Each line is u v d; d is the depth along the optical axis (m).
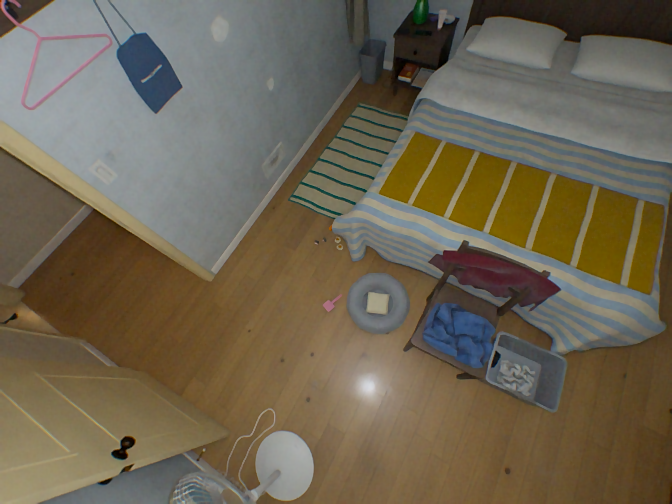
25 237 2.523
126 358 2.240
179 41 1.434
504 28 2.165
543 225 1.607
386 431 1.855
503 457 1.735
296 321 2.209
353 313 2.054
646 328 1.463
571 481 1.656
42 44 1.036
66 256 2.700
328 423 1.909
